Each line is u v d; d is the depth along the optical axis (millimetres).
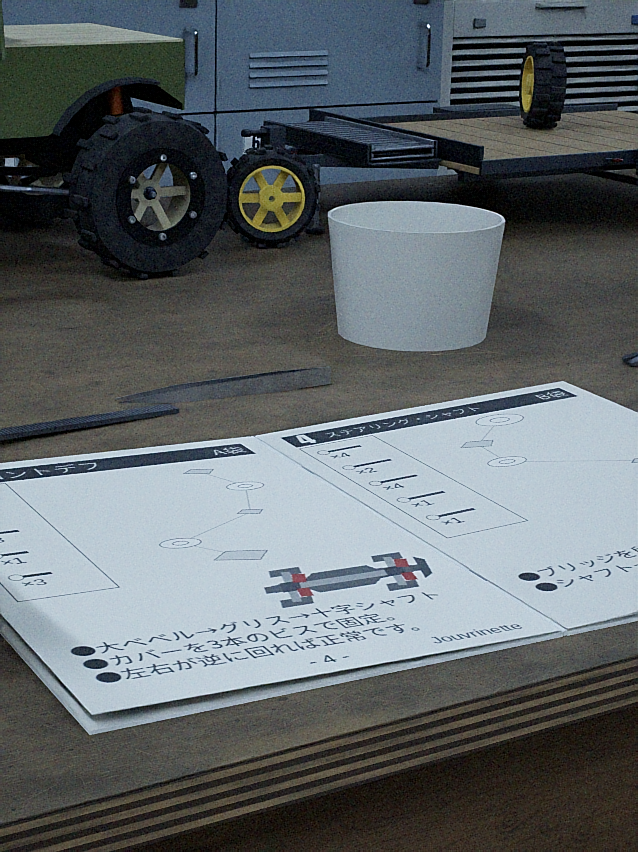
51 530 717
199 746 554
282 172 1289
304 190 1291
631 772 695
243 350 1020
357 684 600
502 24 3301
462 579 686
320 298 1150
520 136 1483
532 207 1494
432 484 789
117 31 1256
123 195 1162
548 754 667
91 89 1179
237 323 1081
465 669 614
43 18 2701
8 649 620
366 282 1021
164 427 874
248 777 550
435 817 645
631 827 704
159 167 1191
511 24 3312
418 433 857
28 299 1129
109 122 1170
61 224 1372
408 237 1001
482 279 1029
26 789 525
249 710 579
